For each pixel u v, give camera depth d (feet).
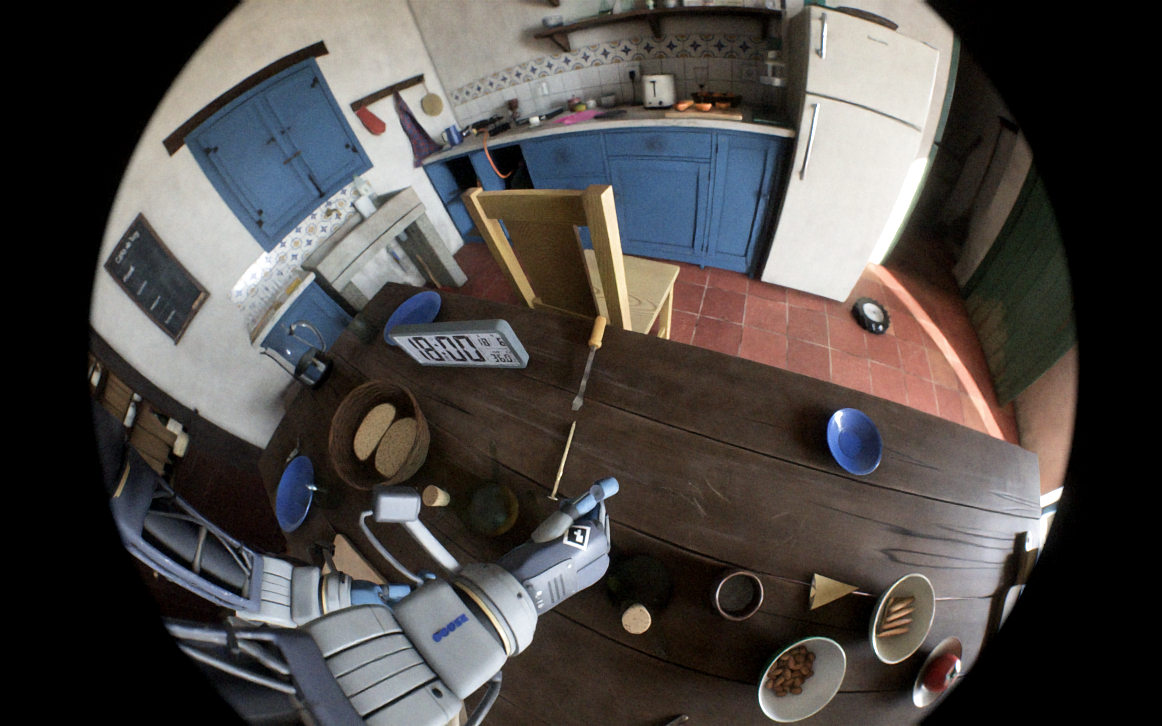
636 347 1.686
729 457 1.217
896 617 0.486
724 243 4.783
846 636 0.591
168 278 1.644
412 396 1.538
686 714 0.600
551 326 1.930
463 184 7.302
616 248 1.811
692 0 2.258
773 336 4.251
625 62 3.929
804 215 3.418
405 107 4.576
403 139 5.297
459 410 1.686
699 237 4.916
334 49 2.609
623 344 1.718
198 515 0.260
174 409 1.884
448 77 5.139
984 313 2.605
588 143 4.237
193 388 2.453
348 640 0.209
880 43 0.927
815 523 0.940
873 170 2.267
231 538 0.348
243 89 1.507
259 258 3.374
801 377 1.342
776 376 1.384
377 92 4.052
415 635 0.302
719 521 1.070
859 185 2.557
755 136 3.007
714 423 1.327
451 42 4.204
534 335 1.914
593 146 4.255
